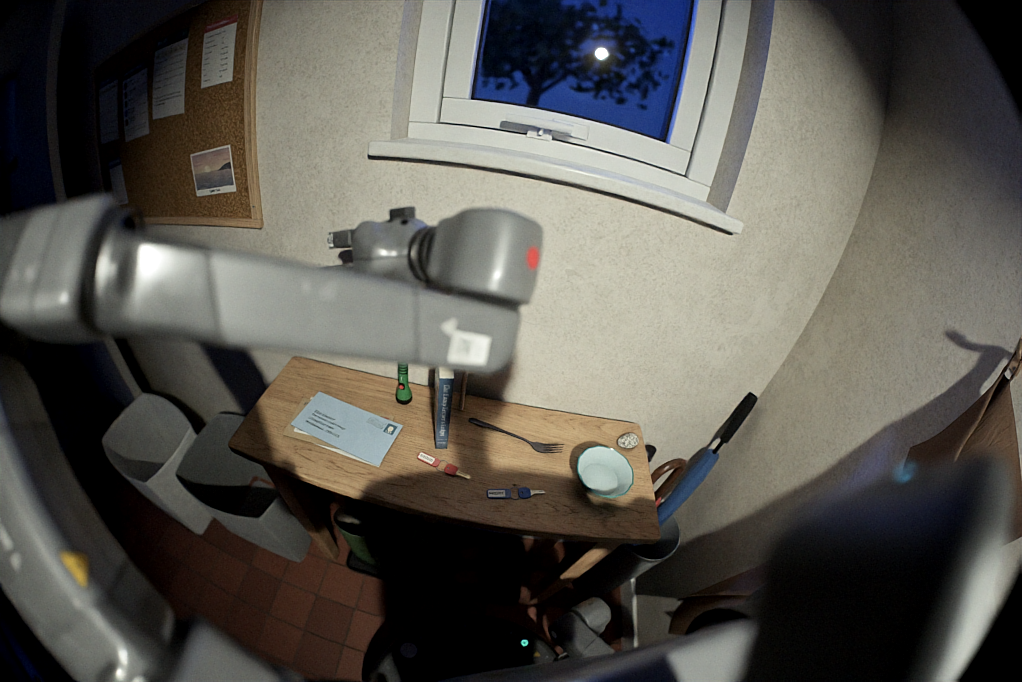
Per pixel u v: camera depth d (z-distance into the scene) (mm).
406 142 496
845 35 203
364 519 964
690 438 832
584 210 542
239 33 365
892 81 195
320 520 898
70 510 74
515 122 515
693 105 468
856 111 288
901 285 301
